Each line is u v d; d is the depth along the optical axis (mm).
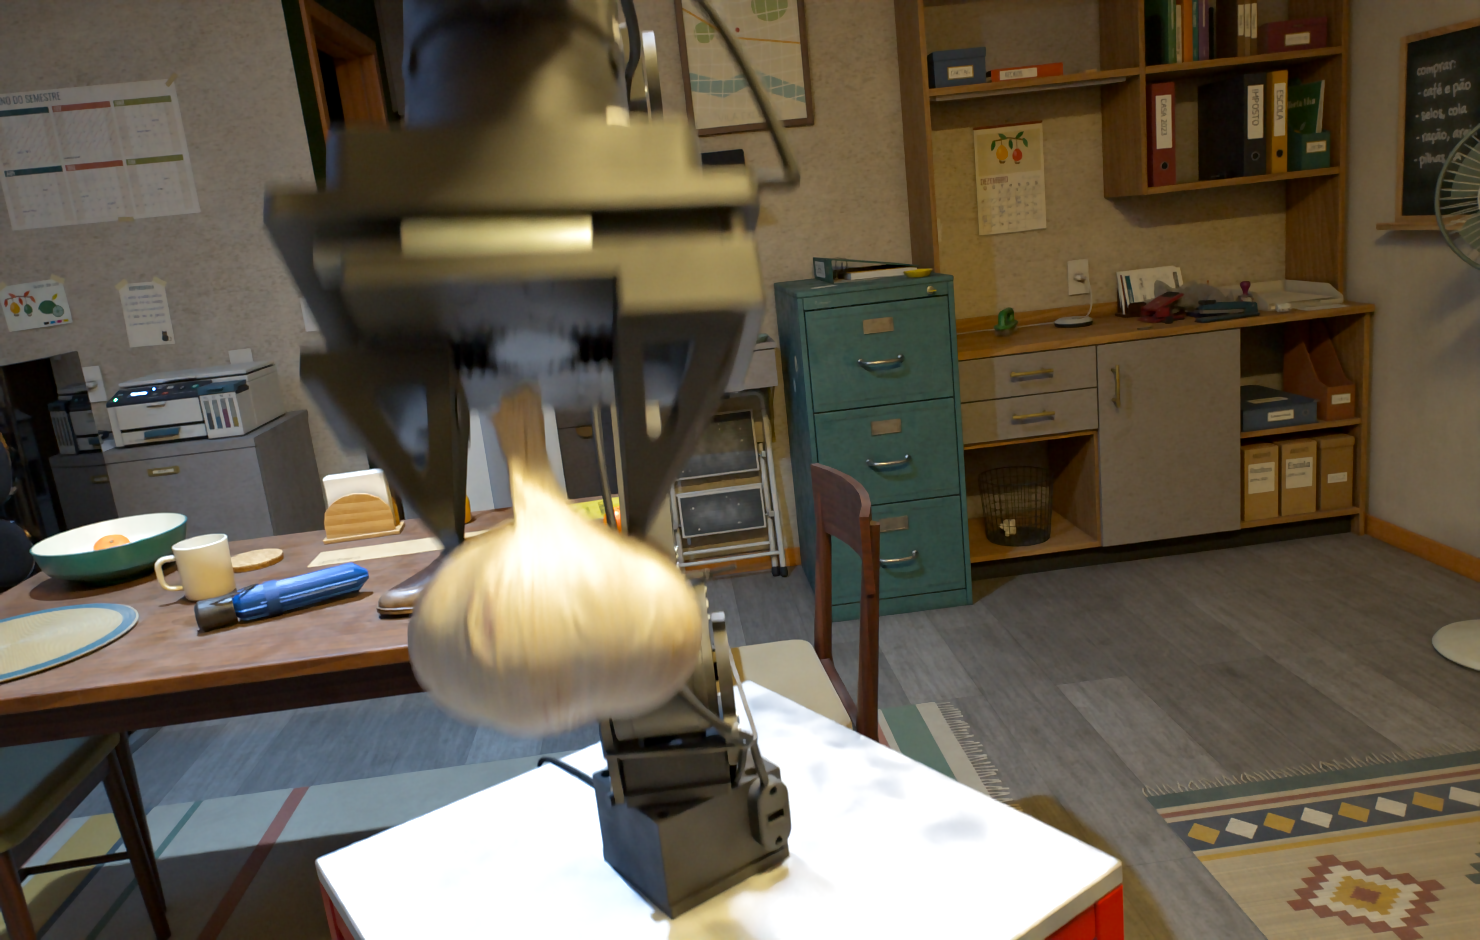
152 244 3452
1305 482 3491
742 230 234
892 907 646
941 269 3670
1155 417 3366
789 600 3512
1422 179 3087
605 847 721
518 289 223
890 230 3628
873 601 1617
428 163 230
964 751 2440
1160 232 3702
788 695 1774
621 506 673
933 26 3488
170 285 3484
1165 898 1873
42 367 2730
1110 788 2228
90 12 3292
